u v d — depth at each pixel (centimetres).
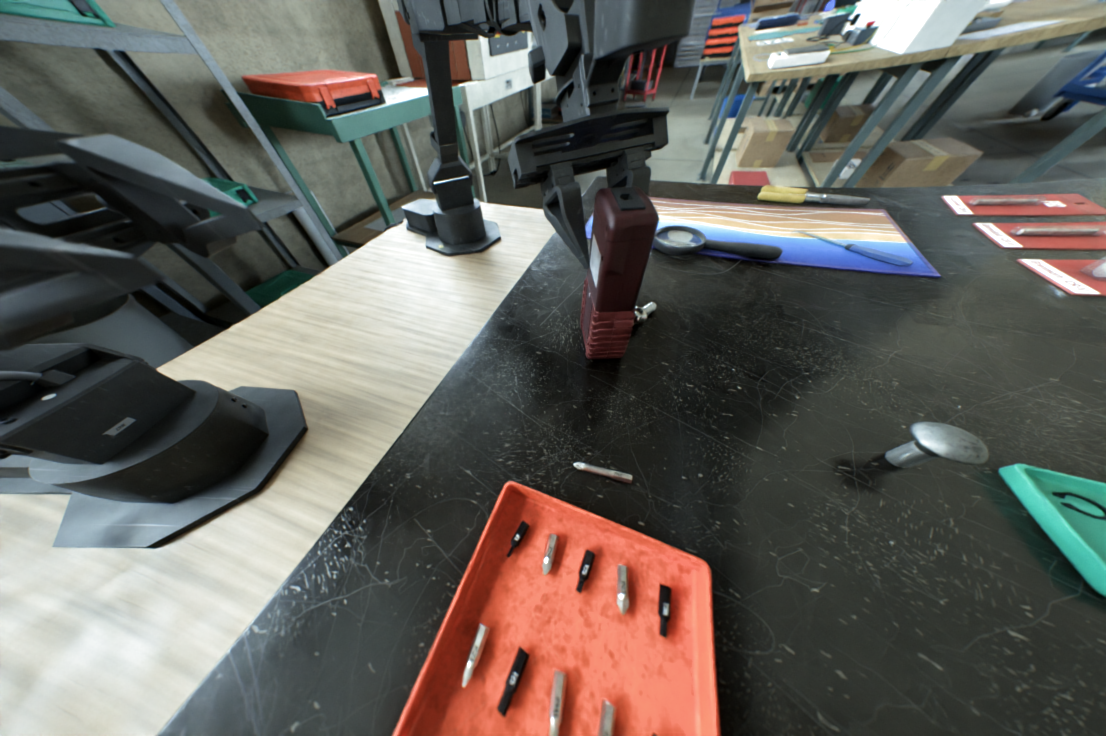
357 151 132.2
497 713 16.8
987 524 22.9
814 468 25.3
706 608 18.1
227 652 19.4
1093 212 48.7
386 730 16.9
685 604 19.4
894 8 169.4
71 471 31.6
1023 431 27.4
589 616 19.1
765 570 20.8
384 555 21.9
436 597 20.2
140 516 35.5
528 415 29.3
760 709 17.1
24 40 86.5
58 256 12.2
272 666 18.8
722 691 17.4
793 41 227.6
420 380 48.1
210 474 36.4
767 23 306.9
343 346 53.9
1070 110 317.8
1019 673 18.5
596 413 29.3
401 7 42.8
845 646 18.7
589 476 25.2
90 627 30.5
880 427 27.6
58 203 79.2
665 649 18.2
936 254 45.0
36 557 34.6
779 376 31.6
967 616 19.8
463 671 17.8
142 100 129.8
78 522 35.6
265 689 18.2
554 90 460.4
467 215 72.6
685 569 20.6
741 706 17.1
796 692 17.5
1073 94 296.2
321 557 22.1
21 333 14.1
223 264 157.2
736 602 19.7
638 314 35.9
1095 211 48.8
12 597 32.7
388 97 166.0
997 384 30.4
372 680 18.1
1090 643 19.5
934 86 152.5
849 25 205.0
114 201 17.9
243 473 38.0
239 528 34.7
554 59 24.2
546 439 27.6
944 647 18.9
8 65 111.4
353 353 52.7
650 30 17.4
